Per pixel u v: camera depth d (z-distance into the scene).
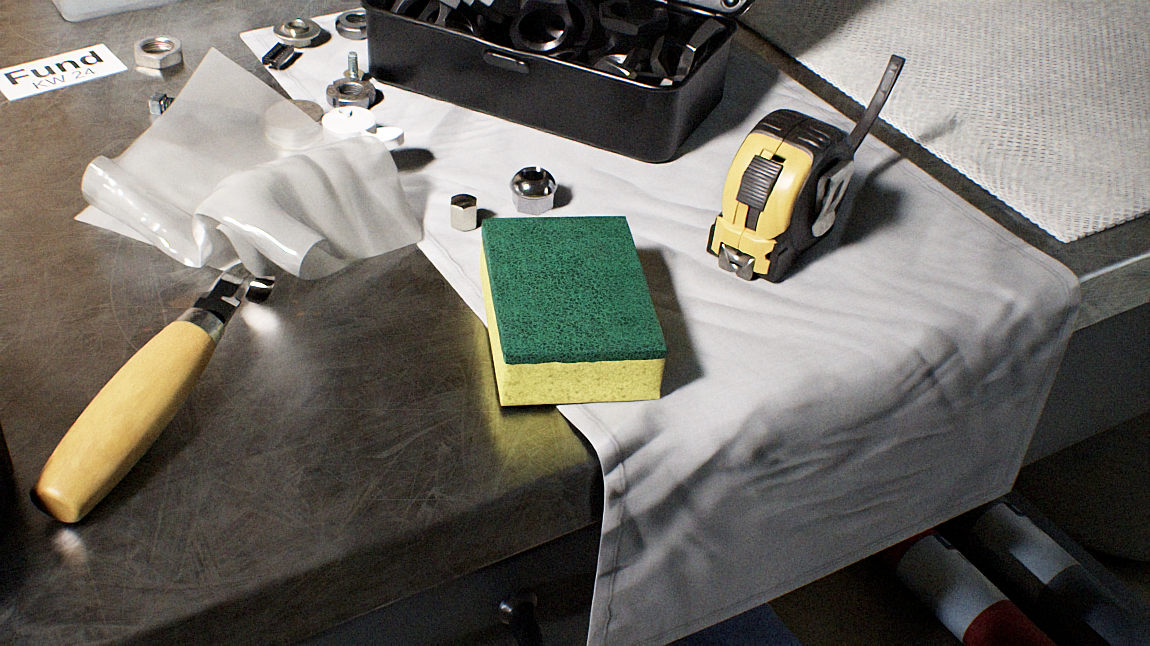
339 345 0.629
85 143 0.755
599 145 0.762
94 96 0.794
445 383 0.612
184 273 0.667
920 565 1.425
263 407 0.595
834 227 0.717
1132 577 1.704
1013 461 0.755
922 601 1.431
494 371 0.619
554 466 0.574
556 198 0.728
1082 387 0.828
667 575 0.643
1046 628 1.433
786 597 1.452
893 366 0.641
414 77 0.797
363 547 0.536
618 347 0.586
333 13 0.887
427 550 0.554
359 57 0.840
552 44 0.824
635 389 0.600
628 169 0.753
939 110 0.812
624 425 0.589
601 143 0.761
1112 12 0.923
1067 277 0.688
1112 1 0.936
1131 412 0.883
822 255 0.697
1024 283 0.681
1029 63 0.861
